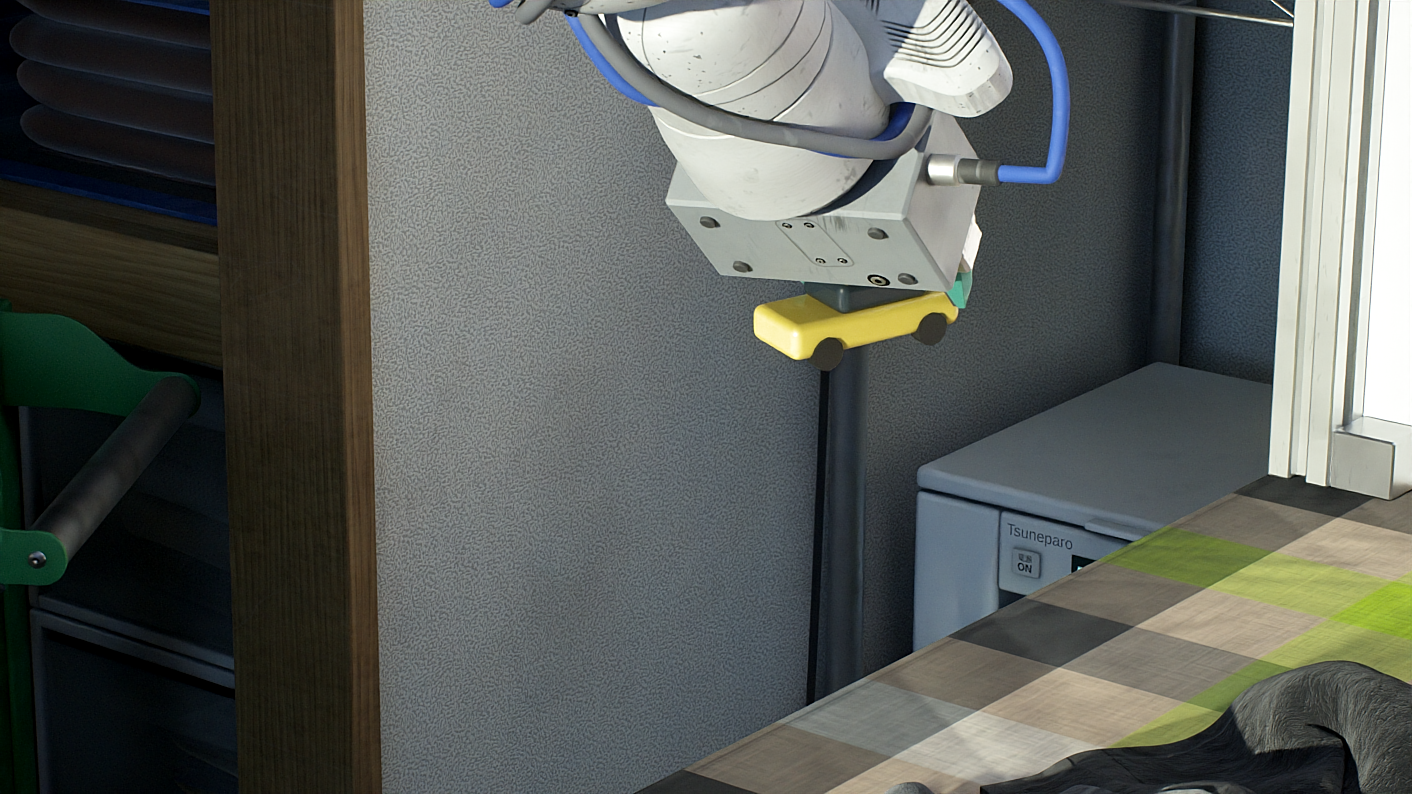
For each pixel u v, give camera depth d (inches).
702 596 92.02
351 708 81.01
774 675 95.46
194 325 89.34
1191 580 74.49
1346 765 62.05
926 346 98.48
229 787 100.79
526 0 41.79
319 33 76.48
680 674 91.89
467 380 82.62
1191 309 108.97
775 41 44.49
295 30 76.91
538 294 84.14
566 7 42.09
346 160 77.28
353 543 79.91
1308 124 78.32
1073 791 62.74
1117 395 102.44
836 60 45.83
